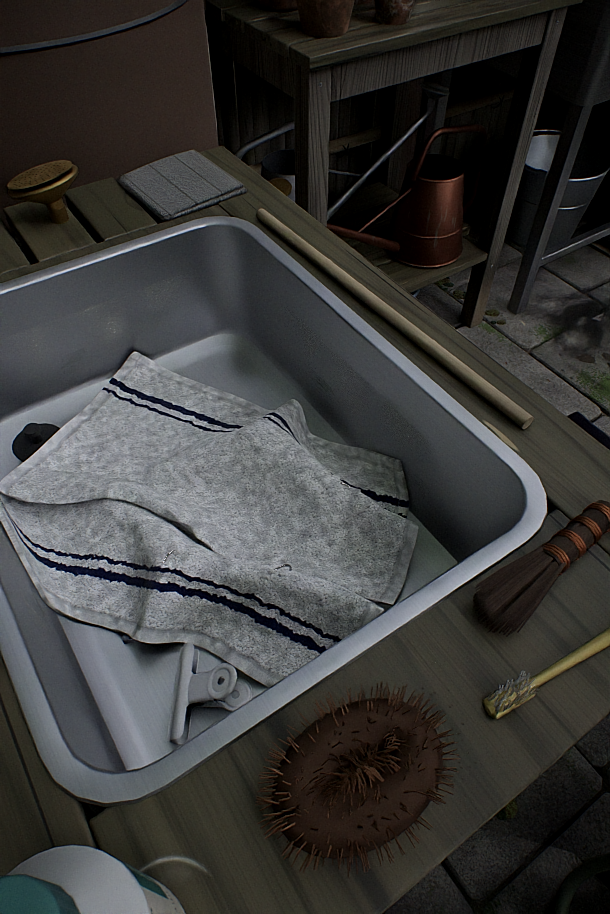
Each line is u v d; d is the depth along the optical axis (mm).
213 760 336
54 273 613
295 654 516
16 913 168
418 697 336
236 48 1124
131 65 748
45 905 169
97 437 674
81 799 322
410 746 308
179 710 484
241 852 309
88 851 216
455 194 1416
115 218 683
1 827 316
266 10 1072
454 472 523
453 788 328
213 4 1094
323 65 956
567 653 374
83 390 712
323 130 1055
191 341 760
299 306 632
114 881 208
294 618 517
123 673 517
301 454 593
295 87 1016
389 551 570
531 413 499
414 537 565
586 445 478
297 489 584
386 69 1054
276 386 728
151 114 804
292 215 688
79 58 706
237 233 673
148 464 649
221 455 617
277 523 595
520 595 383
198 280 712
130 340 712
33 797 324
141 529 556
